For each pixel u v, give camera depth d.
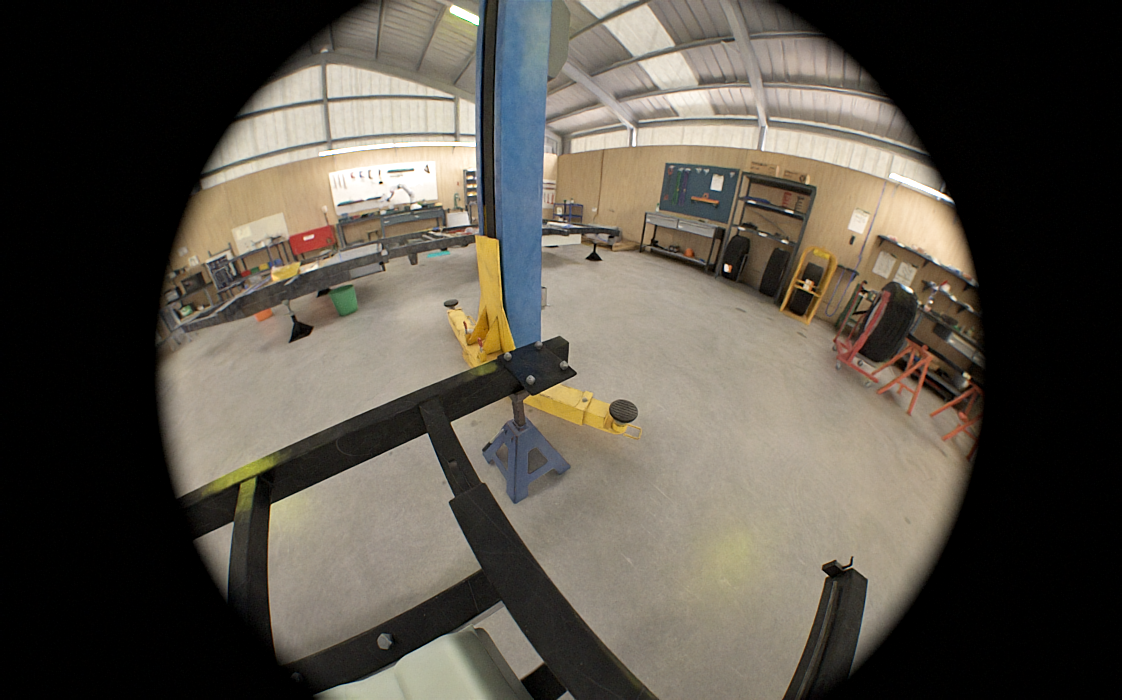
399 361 1.369
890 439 0.946
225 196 1.661
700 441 1.027
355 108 2.638
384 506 0.680
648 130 4.067
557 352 0.685
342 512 0.618
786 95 1.743
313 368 1.233
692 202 3.941
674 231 4.548
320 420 0.919
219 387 0.913
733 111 2.650
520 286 1.068
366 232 3.793
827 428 1.069
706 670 0.349
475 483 0.346
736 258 3.191
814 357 1.802
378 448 0.440
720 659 0.365
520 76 0.549
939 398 1.346
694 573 0.584
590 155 5.230
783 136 2.358
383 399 1.099
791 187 2.444
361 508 0.651
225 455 0.590
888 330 1.141
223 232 1.915
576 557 0.640
